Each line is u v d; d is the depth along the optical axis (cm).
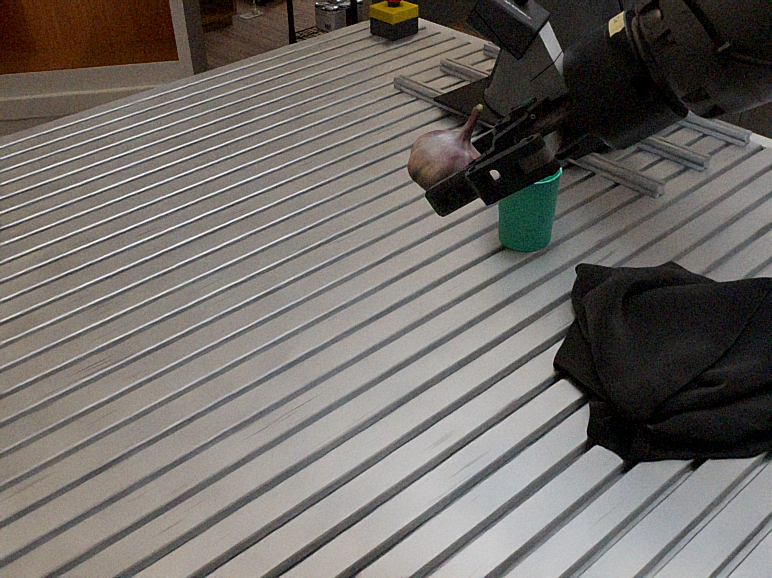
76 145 135.2
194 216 116.4
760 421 79.2
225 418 85.2
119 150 133.0
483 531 74.8
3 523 75.9
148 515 75.9
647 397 79.1
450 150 60.1
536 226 105.1
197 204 119.0
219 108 145.0
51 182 126.3
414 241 110.2
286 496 77.0
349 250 108.9
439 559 71.8
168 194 121.5
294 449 81.6
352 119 139.6
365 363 91.3
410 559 71.3
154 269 106.5
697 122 132.4
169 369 92.0
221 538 73.5
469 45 164.8
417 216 115.0
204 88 151.5
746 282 91.4
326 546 72.5
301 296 101.2
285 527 74.2
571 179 121.9
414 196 119.2
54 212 118.4
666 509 74.6
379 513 75.2
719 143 129.7
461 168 58.8
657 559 71.2
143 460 80.9
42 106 280.3
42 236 113.4
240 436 83.1
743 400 82.4
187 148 132.9
